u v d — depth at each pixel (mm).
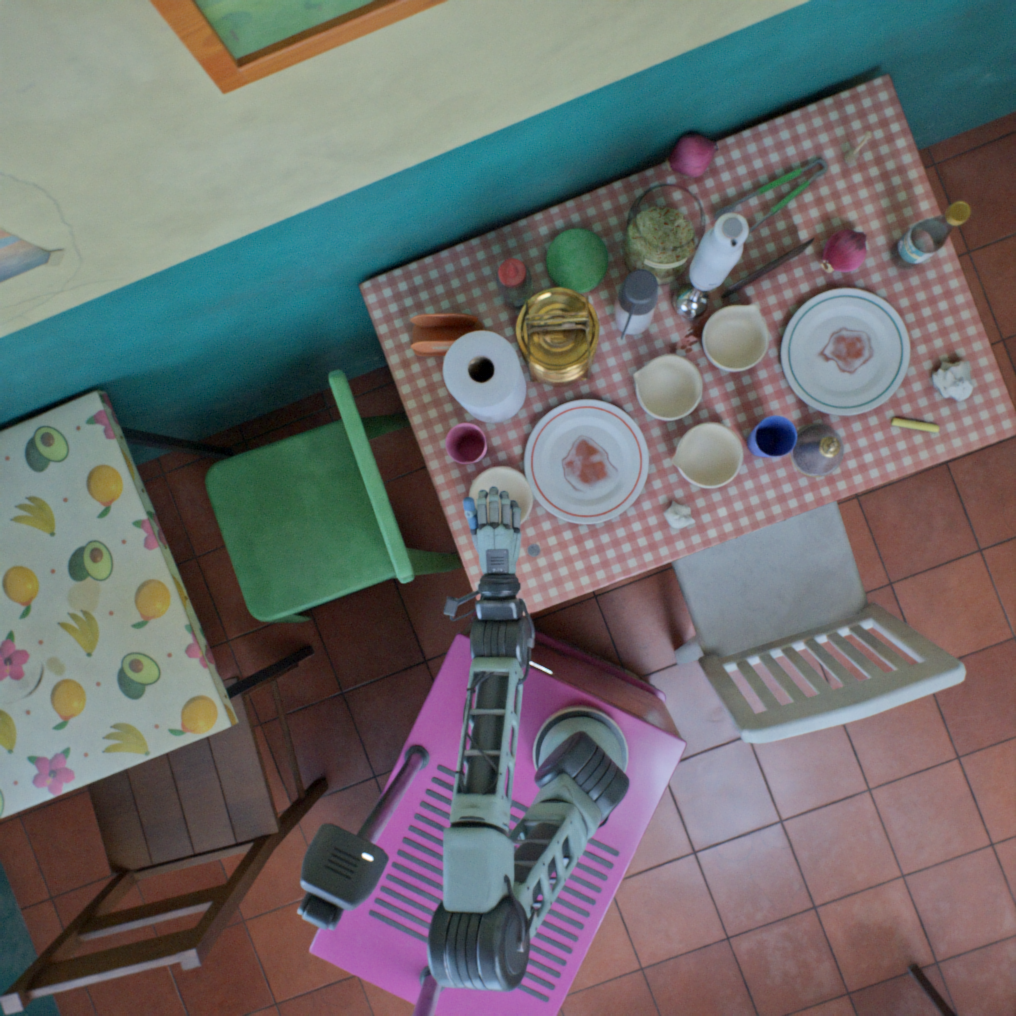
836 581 1950
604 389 1650
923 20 1505
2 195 996
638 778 1789
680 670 2399
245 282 1499
